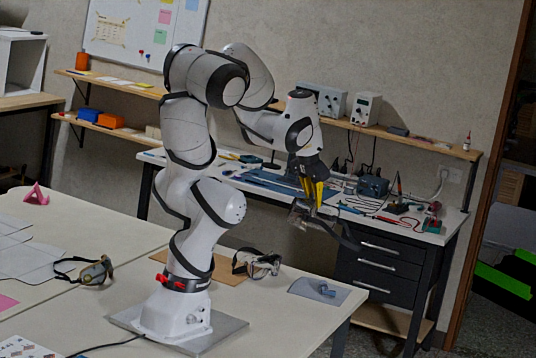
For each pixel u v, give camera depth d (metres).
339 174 4.272
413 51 4.167
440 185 4.226
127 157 4.691
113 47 4.605
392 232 3.703
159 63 4.538
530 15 4.035
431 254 3.659
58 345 1.904
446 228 3.800
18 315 1.995
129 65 4.587
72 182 4.823
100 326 2.059
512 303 5.100
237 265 2.693
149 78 4.582
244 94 2.039
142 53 4.557
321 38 4.284
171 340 2.032
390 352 4.196
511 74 4.046
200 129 1.938
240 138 4.482
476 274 5.123
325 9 4.256
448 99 4.154
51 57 4.747
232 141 4.497
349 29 4.238
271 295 2.522
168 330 2.044
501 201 7.585
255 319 2.327
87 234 2.665
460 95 4.135
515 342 4.635
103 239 2.656
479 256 6.099
